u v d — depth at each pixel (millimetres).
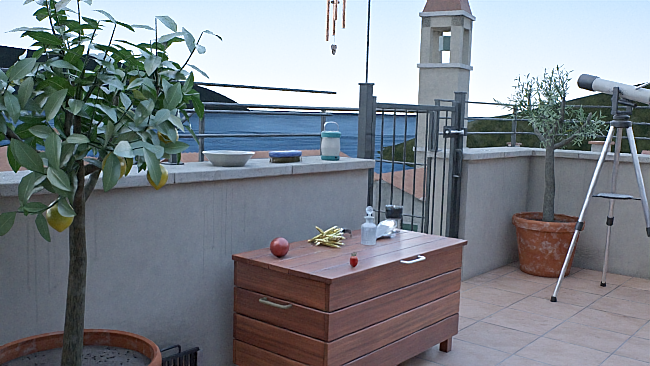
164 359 2269
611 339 3024
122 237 2111
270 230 2647
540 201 4638
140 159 1728
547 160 4238
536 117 4229
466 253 4028
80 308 1653
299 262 2263
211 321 2445
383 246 2582
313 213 2848
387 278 2336
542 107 4105
